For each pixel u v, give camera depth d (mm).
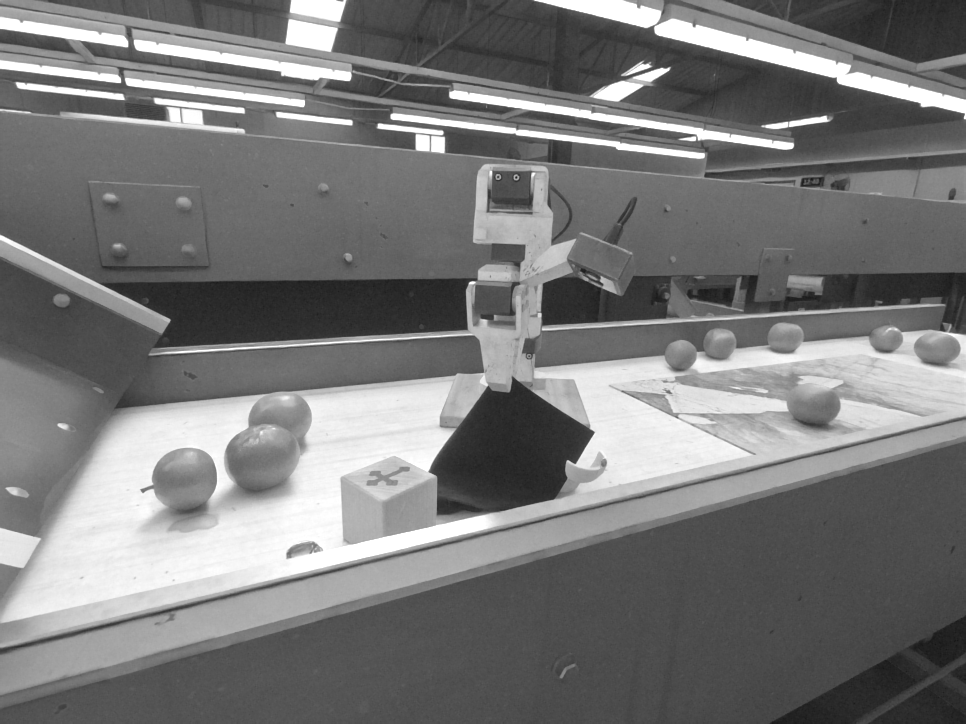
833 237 1451
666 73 14981
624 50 13536
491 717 292
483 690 284
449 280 1772
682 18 2003
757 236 1322
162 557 352
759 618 388
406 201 924
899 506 438
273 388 678
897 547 457
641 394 722
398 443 543
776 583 385
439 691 270
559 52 8131
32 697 187
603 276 364
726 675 389
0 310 523
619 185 1106
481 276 384
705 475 364
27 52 3593
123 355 580
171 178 769
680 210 1194
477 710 286
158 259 785
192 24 11574
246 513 407
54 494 373
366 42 12652
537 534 292
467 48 12957
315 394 678
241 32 11977
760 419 646
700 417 644
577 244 371
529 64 14065
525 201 388
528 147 18225
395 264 945
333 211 877
